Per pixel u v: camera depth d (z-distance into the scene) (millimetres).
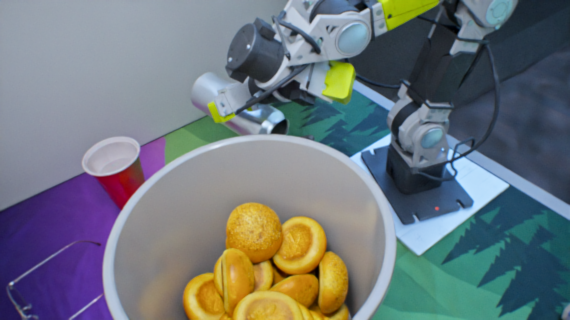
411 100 634
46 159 789
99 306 623
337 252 551
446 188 709
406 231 662
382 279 349
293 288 498
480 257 627
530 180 1821
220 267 525
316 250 515
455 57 549
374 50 2068
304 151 492
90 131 811
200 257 562
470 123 2136
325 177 495
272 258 565
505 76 2352
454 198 691
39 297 643
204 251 565
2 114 703
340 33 459
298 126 897
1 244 728
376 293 340
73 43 710
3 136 722
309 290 508
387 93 2062
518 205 691
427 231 659
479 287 592
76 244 713
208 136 899
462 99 2223
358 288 513
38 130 752
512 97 2263
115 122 832
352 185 461
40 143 766
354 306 541
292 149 498
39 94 721
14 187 781
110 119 822
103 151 725
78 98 764
